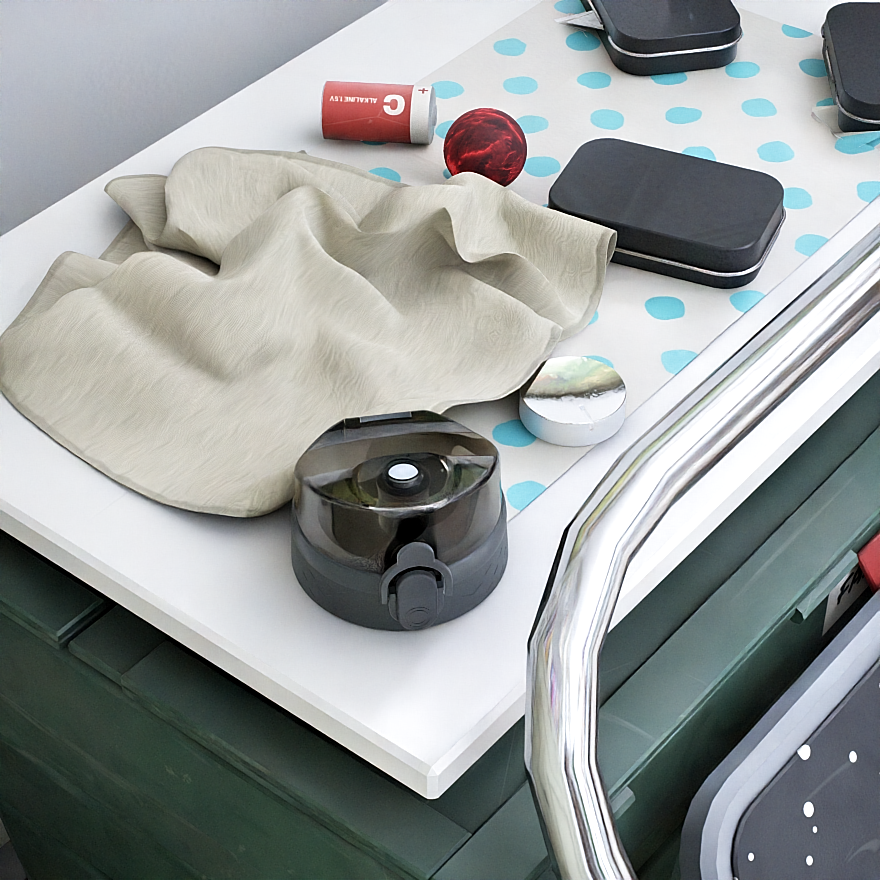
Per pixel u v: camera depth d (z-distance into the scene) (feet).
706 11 3.236
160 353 2.645
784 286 2.821
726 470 2.542
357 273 2.722
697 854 2.381
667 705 2.423
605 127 3.108
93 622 2.562
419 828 2.291
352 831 2.294
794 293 2.809
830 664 2.552
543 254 2.823
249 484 2.464
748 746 2.464
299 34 3.887
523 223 2.846
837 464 2.757
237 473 2.528
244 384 2.650
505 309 2.715
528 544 2.447
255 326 2.640
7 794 3.142
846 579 2.721
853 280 2.459
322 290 2.714
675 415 2.278
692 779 2.571
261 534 2.462
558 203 2.847
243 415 2.597
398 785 2.353
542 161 3.037
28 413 2.621
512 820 2.298
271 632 2.342
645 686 2.446
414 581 2.263
